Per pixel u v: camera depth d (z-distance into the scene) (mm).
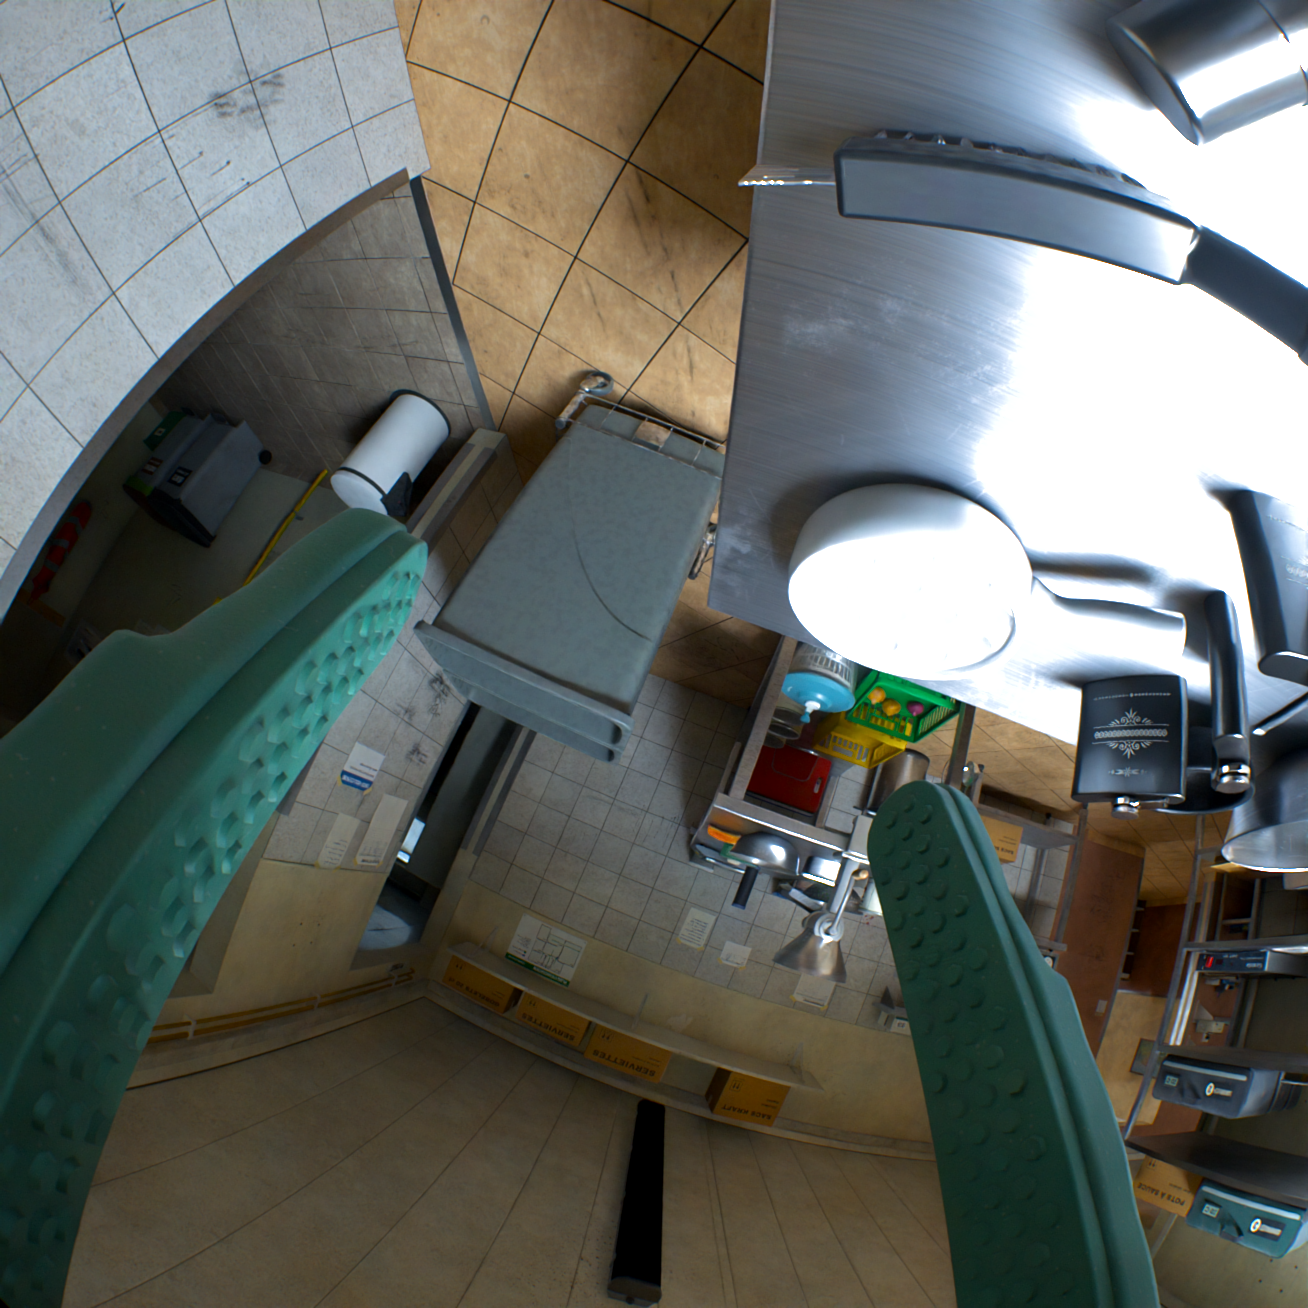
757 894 2956
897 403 249
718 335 1193
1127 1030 3484
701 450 1383
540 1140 1618
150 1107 647
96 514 2348
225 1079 983
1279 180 59
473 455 1799
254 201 589
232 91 390
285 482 2686
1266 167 60
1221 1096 743
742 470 340
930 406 241
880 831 83
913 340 213
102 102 203
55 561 2021
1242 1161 553
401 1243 736
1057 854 2980
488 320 1367
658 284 1112
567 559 1200
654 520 1281
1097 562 270
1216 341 130
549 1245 966
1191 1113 1976
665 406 1474
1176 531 220
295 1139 931
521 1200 1161
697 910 2920
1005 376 206
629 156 827
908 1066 2494
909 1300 847
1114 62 67
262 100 454
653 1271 879
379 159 778
